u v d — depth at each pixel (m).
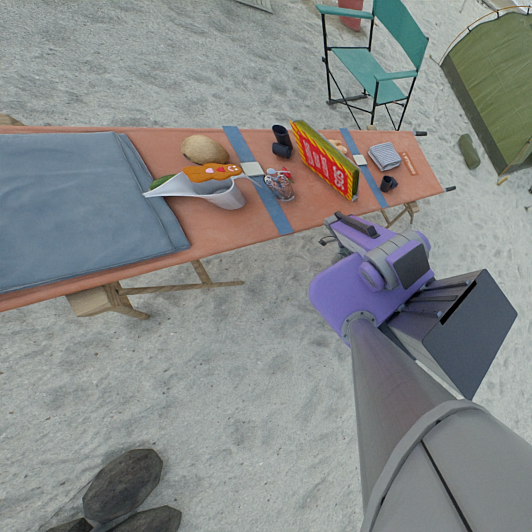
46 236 0.499
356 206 0.989
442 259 1.813
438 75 2.686
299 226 0.823
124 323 0.810
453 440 0.051
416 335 0.323
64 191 0.532
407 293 0.572
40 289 0.481
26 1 0.911
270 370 1.001
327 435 1.048
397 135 1.280
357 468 1.076
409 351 0.548
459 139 2.407
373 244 0.445
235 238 0.705
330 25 1.882
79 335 0.750
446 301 0.378
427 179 1.321
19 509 0.614
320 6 1.099
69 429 0.690
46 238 0.498
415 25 1.248
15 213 0.485
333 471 1.021
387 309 0.528
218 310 0.963
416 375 0.103
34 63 0.874
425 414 0.064
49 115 0.856
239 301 1.011
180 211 0.653
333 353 1.164
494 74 2.412
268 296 1.078
